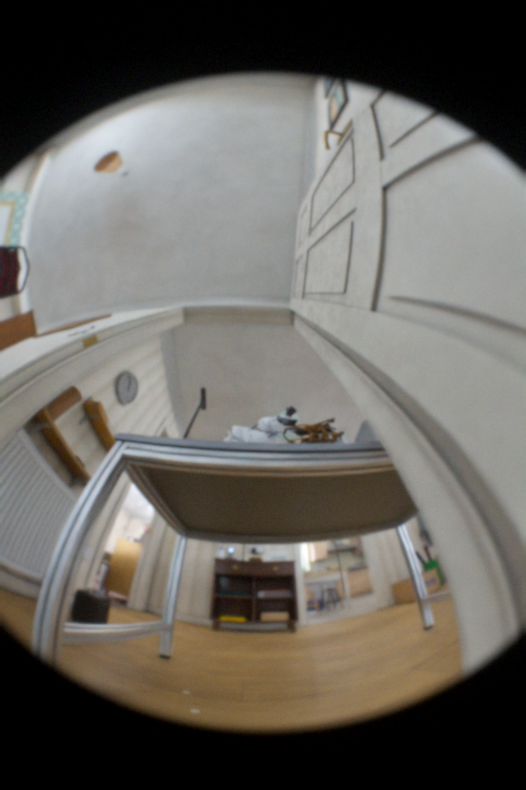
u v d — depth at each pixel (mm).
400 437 286
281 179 952
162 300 1649
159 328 1060
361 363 439
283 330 1888
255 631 852
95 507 296
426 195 91
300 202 1117
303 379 2202
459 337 140
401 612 665
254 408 2419
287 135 520
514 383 75
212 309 1391
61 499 572
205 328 1858
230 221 1241
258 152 711
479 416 113
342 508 679
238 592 1279
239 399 2344
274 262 1500
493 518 88
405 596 948
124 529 4318
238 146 637
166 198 994
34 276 1089
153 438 470
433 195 81
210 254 1431
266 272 1557
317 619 1221
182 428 2556
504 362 84
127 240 1214
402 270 205
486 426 104
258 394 2308
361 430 974
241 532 817
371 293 299
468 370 126
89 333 519
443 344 157
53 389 385
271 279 1597
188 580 1336
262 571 1333
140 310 1505
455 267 113
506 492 68
